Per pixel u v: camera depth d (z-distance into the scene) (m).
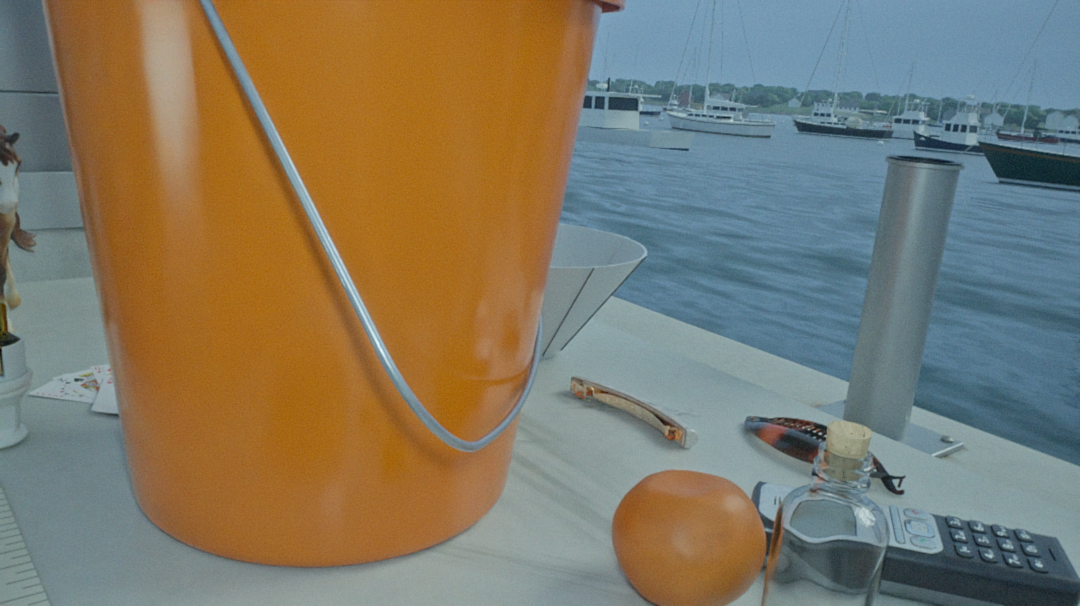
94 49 0.323
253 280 0.334
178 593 0.365
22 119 0.815
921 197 0.668
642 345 0.735
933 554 0.393
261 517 0.373
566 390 0.622
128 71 0.317
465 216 0.349
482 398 0.395
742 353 0.935
